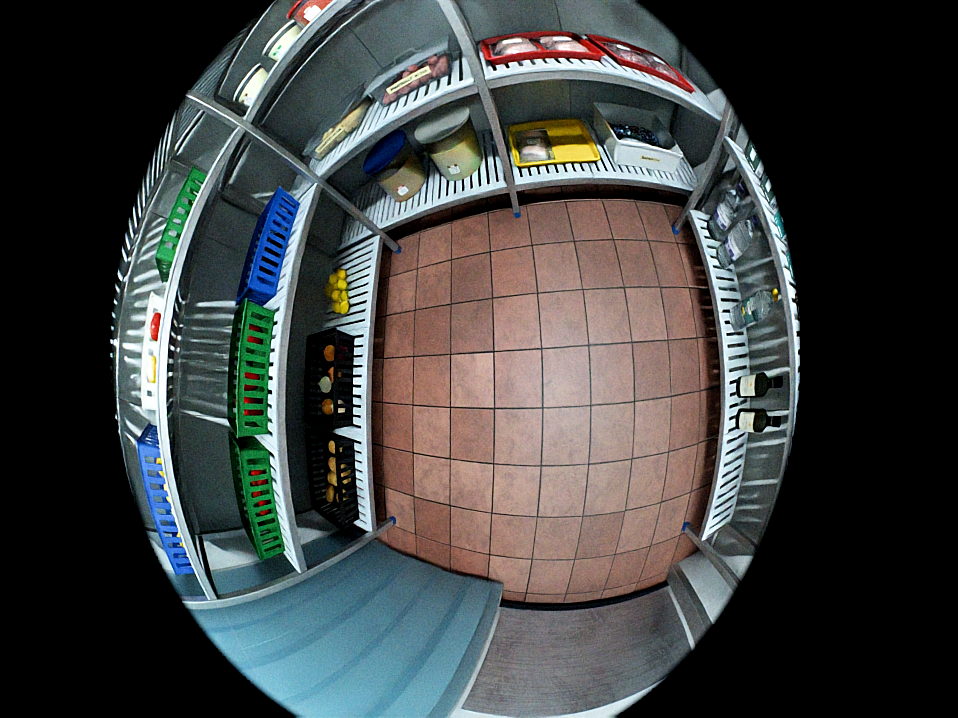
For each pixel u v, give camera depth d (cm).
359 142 54.3
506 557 77.2
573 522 68.9
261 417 51.0
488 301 96.1
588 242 80.5
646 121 44.3
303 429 99.5
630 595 43.7
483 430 90.0
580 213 82.8
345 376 98.5
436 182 92.5
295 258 59.1
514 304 91.3
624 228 73.3
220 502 42.1
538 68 30.1
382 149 78.5
